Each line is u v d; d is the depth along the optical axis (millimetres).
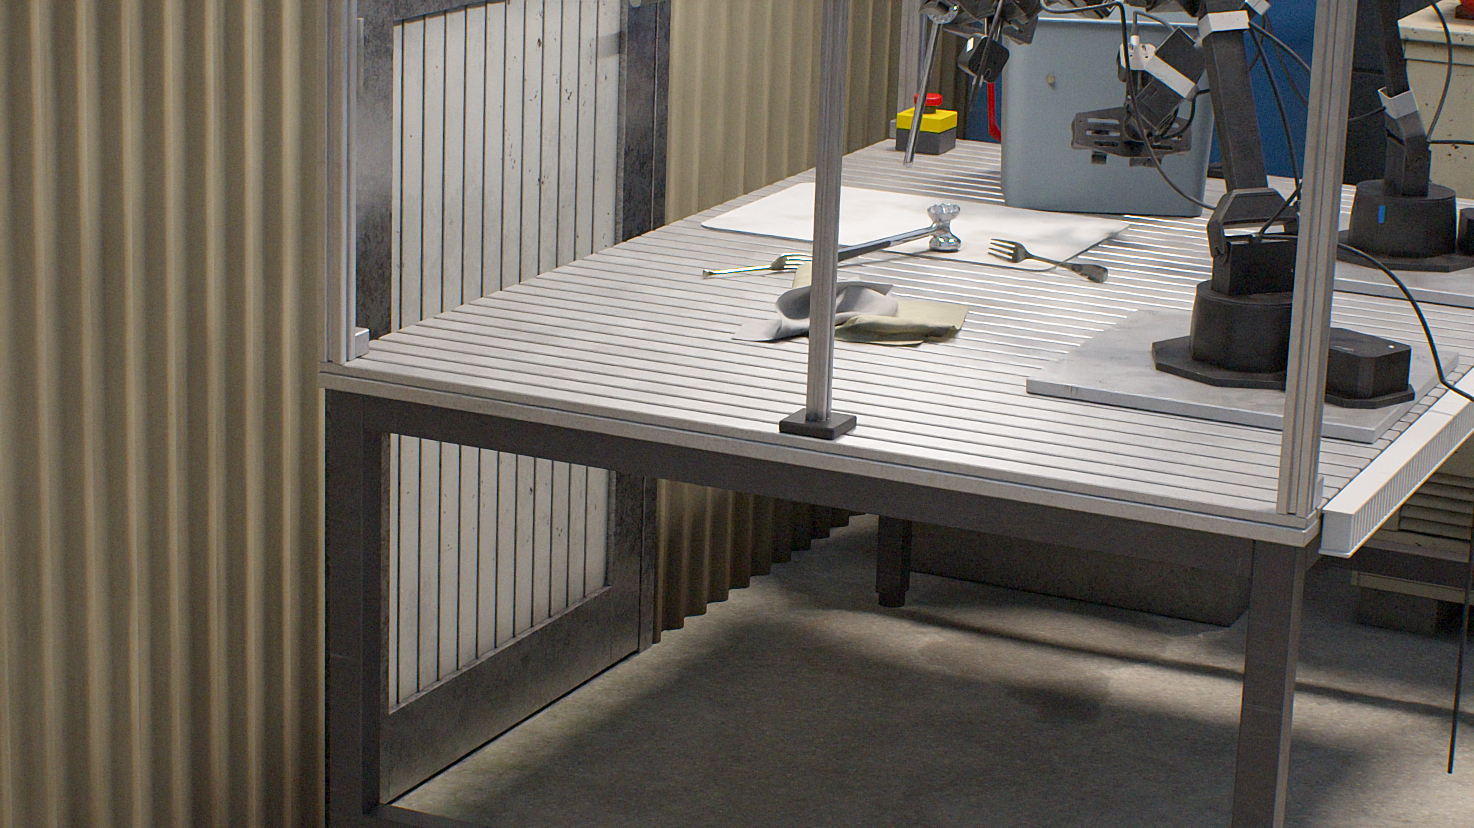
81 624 3520
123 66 3433
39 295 3360
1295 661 3111
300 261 3830
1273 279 3486
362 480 3486
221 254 3682
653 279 3890
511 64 4208
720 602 5021
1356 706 4666
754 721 4528
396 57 3950
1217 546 3083
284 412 3815
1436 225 4032
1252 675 3097
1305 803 4301
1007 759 4420
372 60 3881
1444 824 4245
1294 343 2995
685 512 4850
